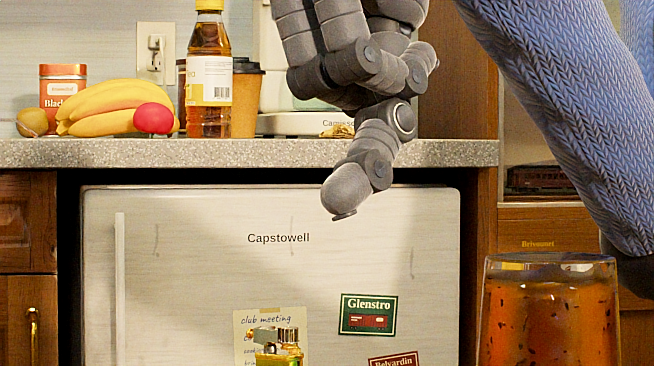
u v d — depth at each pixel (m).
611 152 1.099
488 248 2.130
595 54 1.032
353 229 2.048
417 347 2.076
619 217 1.161
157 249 1.980
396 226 2.063
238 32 2.599
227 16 2.594
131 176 2.435
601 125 1.074
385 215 2.059
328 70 0.805
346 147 2.032
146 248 1.976
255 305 2.016
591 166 1.110
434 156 2.064
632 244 1.197
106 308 1.965
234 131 2.187
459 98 2.456
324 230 2.037
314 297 2.036
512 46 1.012
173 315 1.988
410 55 0.838
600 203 1.154
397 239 2.064
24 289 1.966
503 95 2.337
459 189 2.203
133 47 2.554
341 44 0.797
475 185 2.134
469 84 2.406
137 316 1.976
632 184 1.127
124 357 1.931
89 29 2.534
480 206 2.125
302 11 0.817
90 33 2.534
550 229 2.358
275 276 2.022
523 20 0.989
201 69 2.052
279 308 2.024
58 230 2.530
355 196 0.785
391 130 0.820
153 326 1.982
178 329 1.990
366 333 2.056
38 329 1.972
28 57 2.509
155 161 1.966
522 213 2.345
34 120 2.171
